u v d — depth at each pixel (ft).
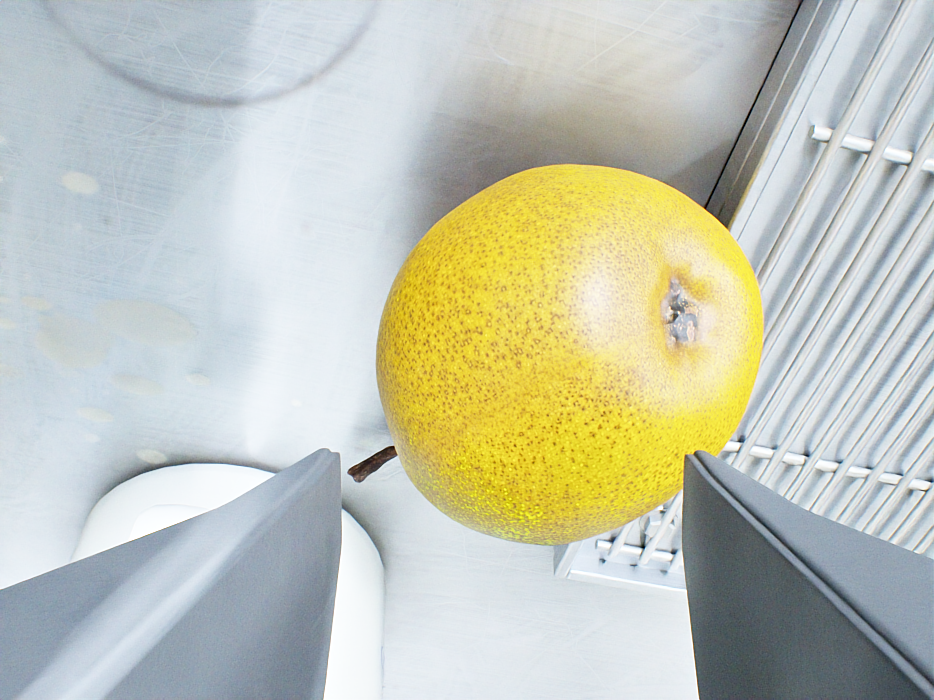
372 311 0.871
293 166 0.782
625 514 0.656
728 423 0.643
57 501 1.035
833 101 0.703
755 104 0.737
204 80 0.737
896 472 0.940
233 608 0.273
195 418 0.955
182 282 0.854
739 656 0.317
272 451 0.982
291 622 0.331
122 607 0.234
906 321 0.805
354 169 0.783
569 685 1.236
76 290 0.861
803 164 0.735
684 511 0.403
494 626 1.159
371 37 0.715
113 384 0.929
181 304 0.869
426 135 0.764
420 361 0.644
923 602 0.233
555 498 0.629
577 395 0.596
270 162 0.780
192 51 0.723
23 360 0.912
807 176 0.741
